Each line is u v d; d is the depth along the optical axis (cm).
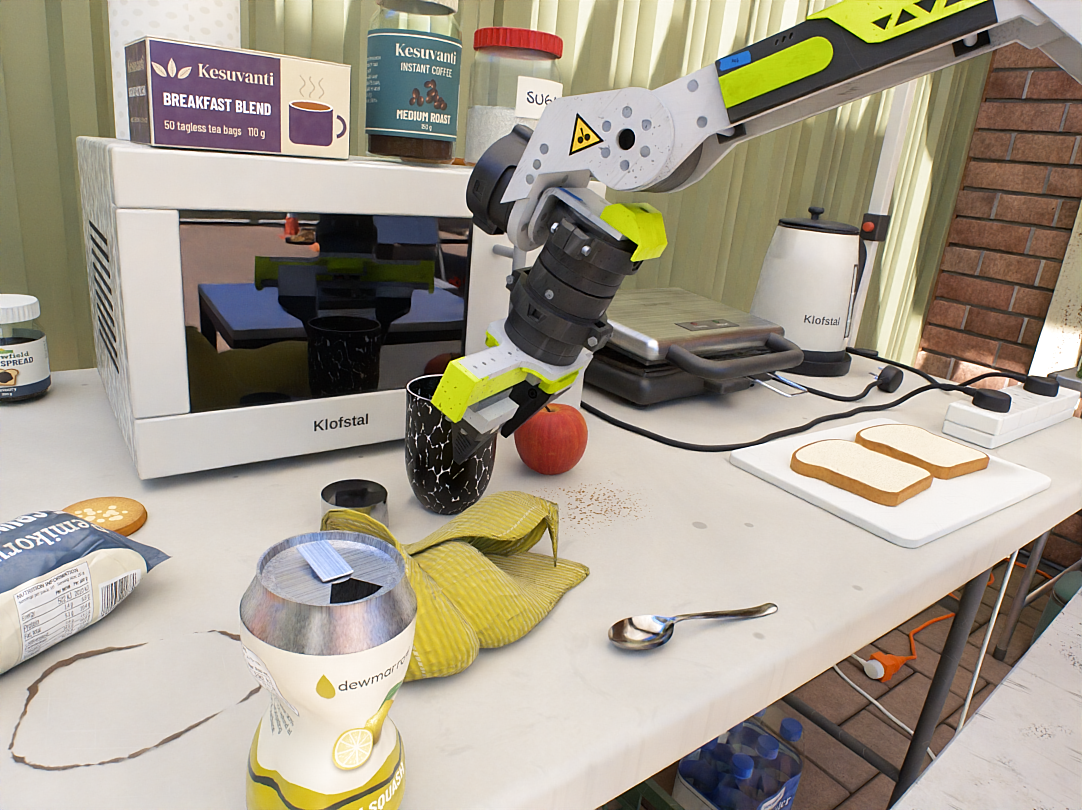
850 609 48.7
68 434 64.1
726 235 166.0
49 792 29.4
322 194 55.2
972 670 161.3
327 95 55.5
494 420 46.0
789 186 173.5
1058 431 92.9
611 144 39.9
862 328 210.0
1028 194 202.1
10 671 35.7
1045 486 72.0
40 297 92.0
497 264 66.6
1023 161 201.5
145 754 31.8
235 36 64.5
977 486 69.2
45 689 34.9
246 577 45.8
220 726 33.9
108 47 87.8
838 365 108.9
